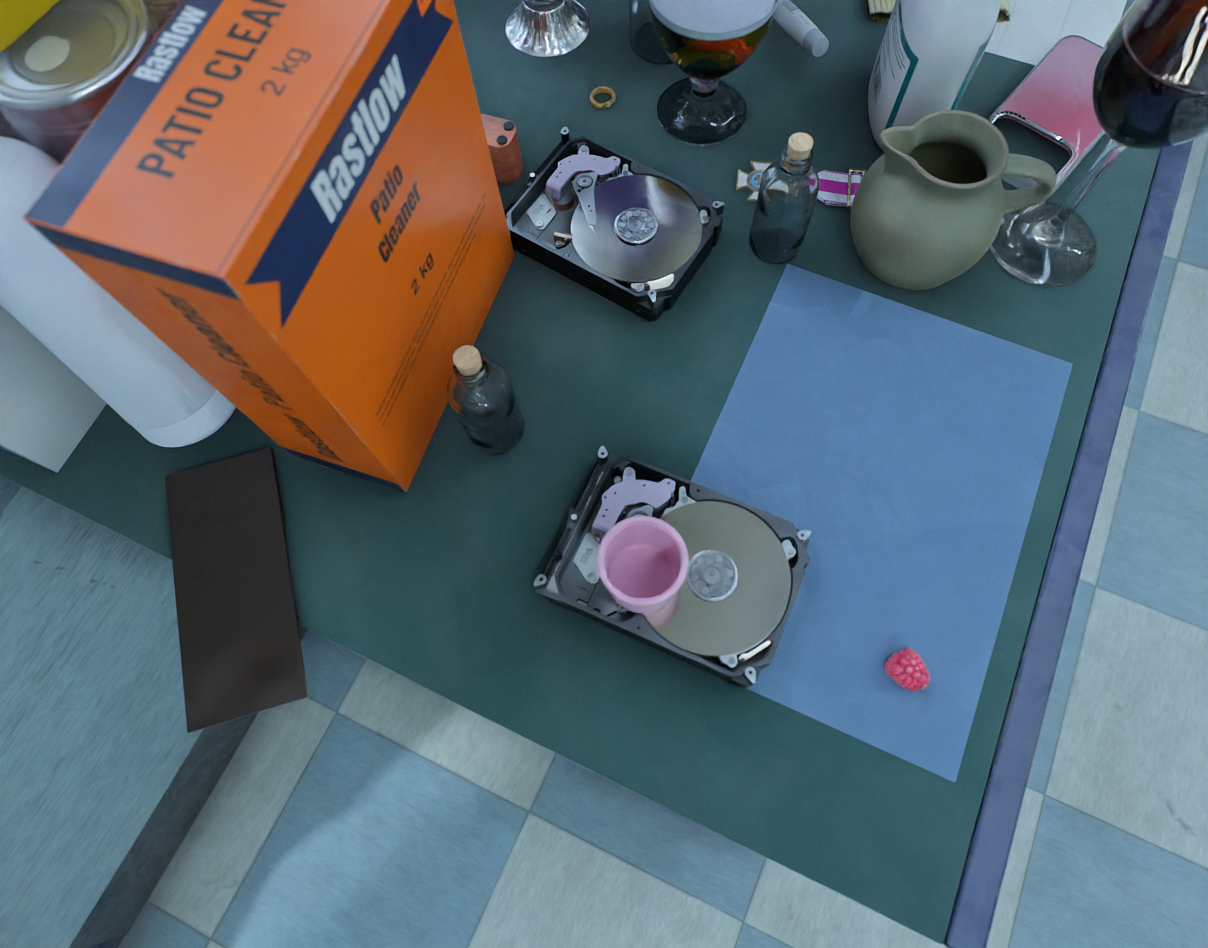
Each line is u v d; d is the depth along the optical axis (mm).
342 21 326
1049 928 923
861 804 430
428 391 491
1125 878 939
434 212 426
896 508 491
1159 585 1064
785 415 516
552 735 449
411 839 979
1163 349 1193
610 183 563
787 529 464
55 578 632
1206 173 1309
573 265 541
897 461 502
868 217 511
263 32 325
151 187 297
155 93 314
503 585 481
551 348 541
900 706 448
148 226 290
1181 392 1167
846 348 533
